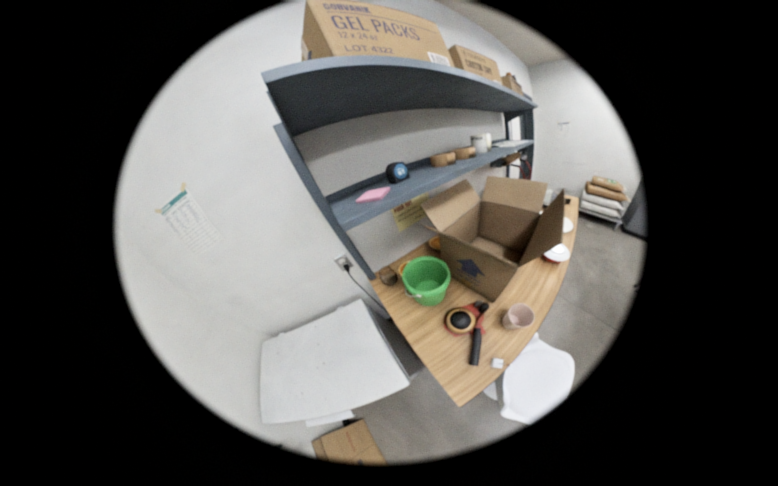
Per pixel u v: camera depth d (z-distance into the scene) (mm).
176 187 216
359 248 681
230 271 420
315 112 257
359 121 438
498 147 602
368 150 506
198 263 332
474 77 211
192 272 321
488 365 233
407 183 388
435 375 267
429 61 174
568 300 591
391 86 231
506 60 527
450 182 782
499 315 356
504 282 319
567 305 568
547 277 361
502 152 461
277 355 454
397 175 405
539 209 371
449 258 526
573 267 763
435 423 313
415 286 602
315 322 628
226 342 352
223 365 244
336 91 195
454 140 667
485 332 321
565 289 678
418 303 534
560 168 1283
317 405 237
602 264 534
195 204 276
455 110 582
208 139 228
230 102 211
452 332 369
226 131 251
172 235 244
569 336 380
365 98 269
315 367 397
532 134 1320
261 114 284
